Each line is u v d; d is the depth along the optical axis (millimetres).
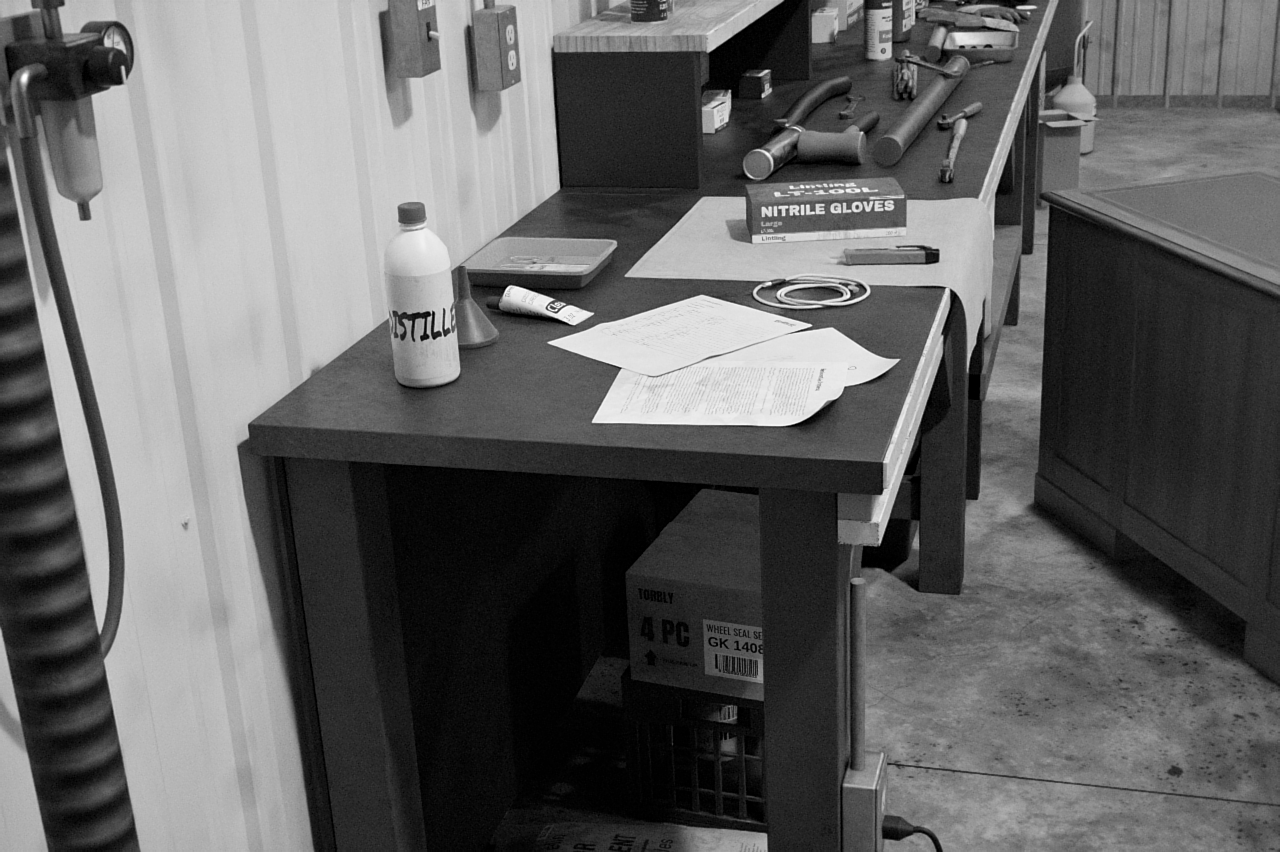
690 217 2763
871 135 3316
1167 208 3578
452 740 2613
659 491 3716
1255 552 3219
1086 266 3673
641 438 1850
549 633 3053
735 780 2969
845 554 1913
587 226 2745
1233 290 3163
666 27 2954
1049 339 3869
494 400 1987
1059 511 3935
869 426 1851
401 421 1936
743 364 2061
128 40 1572
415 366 2025
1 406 1174
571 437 1863
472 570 2657
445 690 2573
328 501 2016
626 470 1842
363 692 2108
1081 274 3698
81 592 1247
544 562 3003
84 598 1251
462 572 2615
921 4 4993
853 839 1997
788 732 1962
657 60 2893
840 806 1987
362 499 2026
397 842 2188
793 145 3096
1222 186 3736
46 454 1202
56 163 1518
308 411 1983
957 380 3436
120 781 1302
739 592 2642
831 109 3589
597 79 2934
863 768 2000
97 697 1271
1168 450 3467
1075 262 3715
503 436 1876
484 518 2696
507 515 2801
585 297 2367
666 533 2845
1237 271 3131
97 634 1276
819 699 1934
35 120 1466
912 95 3634
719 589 2655
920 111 3288
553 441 1855
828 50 4346
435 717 2539
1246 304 3131
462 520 2603
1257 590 3231
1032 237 6056
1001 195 5181
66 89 1477
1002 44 4270
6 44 1480
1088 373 3733
